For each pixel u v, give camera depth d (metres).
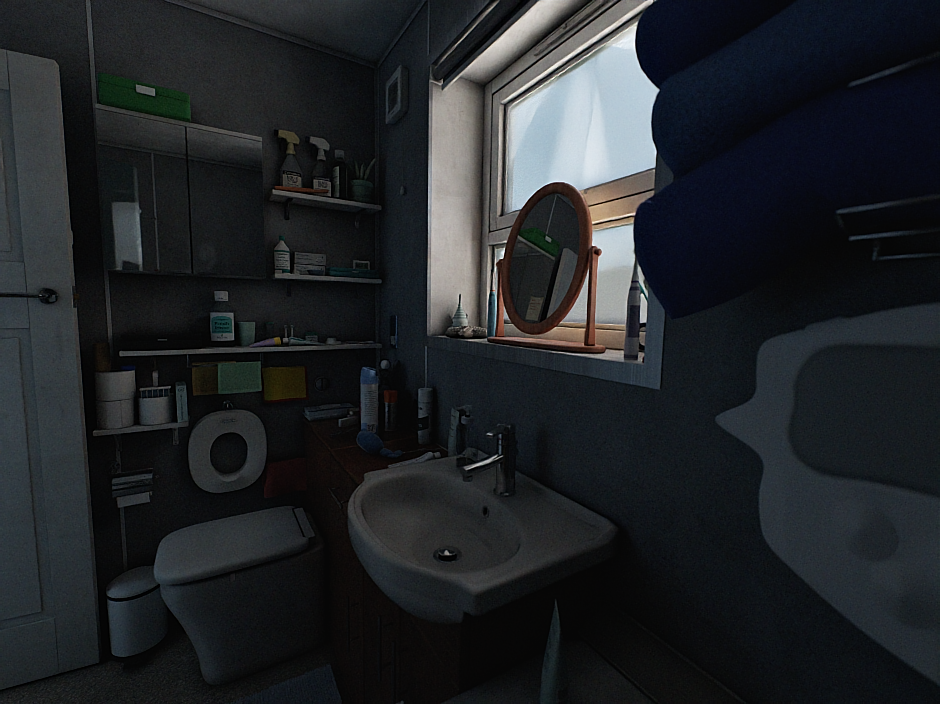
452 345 1.410
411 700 0.901
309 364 1.876
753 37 0.470
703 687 0.691
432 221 1.542
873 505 0.446
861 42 0.391
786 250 0.492
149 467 1.606
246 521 1.603
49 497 1.359
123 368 1.473
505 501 0.984
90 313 1.476
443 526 1.079
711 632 0.700
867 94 0.401
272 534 1.514
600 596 0.888
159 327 1.581
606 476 0.877
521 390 1.107
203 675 1.394
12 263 1.269
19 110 1.244
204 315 1.652
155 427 1.507
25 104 1.249
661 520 0.772
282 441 1.847
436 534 1.051
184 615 1.319
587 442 0.918
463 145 1.579
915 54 0.386
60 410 1.351
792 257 0.508
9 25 1.313
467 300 1.651
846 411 0.464
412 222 1.651
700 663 0.718
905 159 0.376
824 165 0.423
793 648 0.600
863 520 0.452
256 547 1.432
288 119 1.742
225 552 1.399
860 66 0.408
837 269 0.543
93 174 1.446
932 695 0.484
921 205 0.394
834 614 0.559
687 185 0.549
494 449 1.224
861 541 0.454
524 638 0.782
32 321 1.301
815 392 0.496
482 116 1.610
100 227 1.468
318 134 1.807
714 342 0.679
